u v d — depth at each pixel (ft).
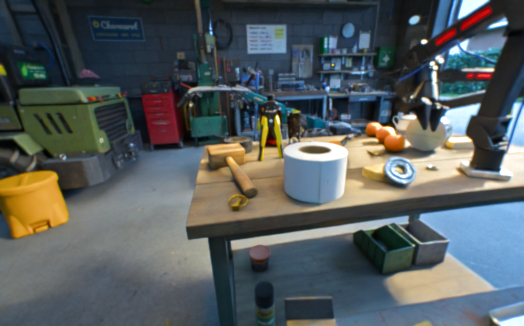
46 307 3.962
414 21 13.512
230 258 3.860
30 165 6.594
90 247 5.325
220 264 1.801
